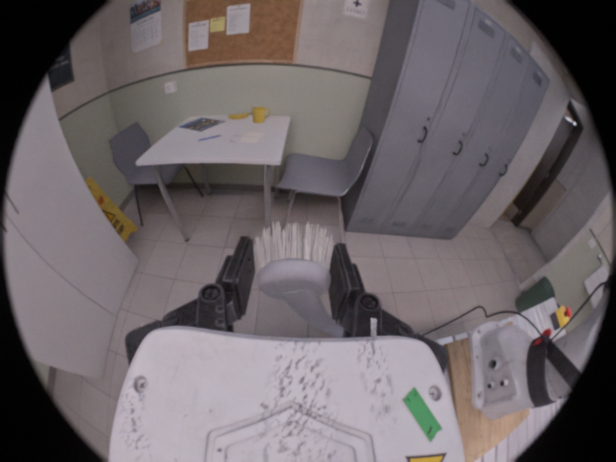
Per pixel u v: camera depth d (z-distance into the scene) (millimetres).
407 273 1394
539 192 1683
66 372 408
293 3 650
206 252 1295
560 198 1511
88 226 638
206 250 1306
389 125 916
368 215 1442
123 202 1407
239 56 906
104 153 1037
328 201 1827
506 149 895
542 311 321
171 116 1167
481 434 137
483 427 146
